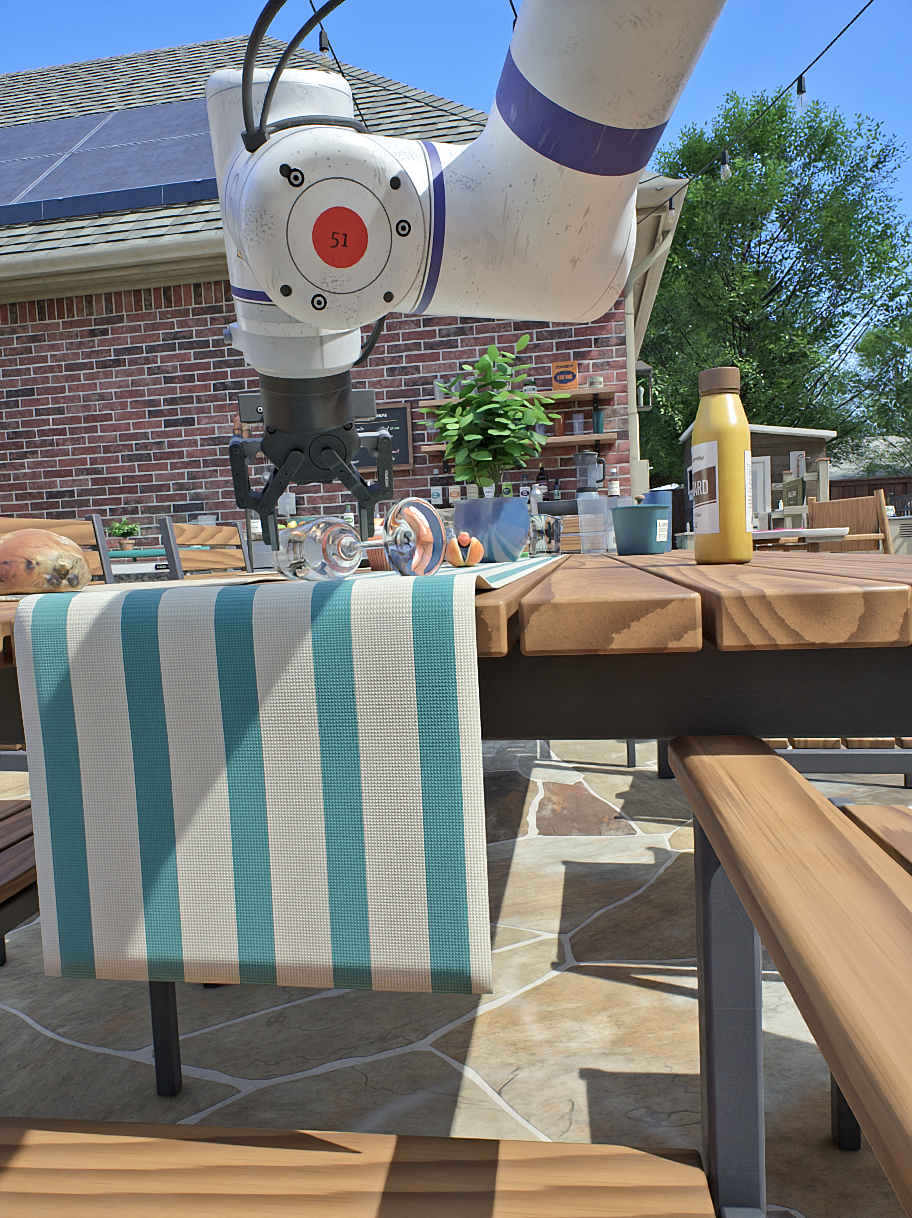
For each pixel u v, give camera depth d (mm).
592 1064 1154
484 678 454
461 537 1136
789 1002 1286
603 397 5068
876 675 420
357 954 388
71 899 410
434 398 5303
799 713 428
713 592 368
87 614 396
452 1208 386
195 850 398
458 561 1144
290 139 392
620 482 5153
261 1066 1185
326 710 381
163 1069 1124
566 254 479
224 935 399
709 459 747
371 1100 1100
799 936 204
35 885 858
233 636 384
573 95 400
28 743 407
